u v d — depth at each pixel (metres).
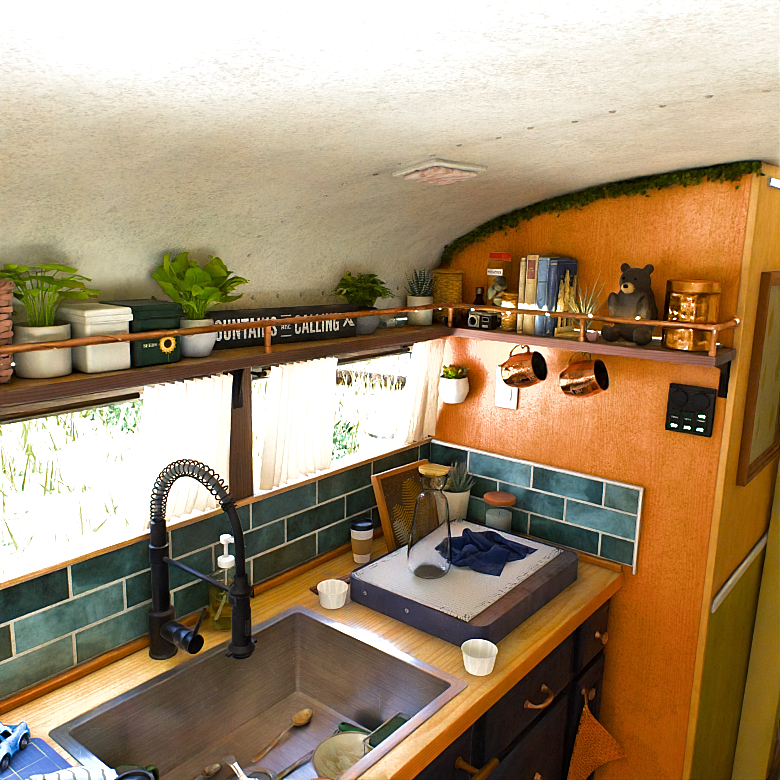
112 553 1.434
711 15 0.624
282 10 0.587
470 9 0.601
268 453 1.689
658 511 1.839
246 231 1.464
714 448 1.732
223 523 1.646
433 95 0.880
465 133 1.106
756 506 2.087
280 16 0.600
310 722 1.594
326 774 1.409
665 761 1.922
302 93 0.830
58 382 1.133
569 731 1.857
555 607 1.715
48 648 1.357
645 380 1.813
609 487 1.900
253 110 0.878
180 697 1.435
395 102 0.900
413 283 1.950
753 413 1.789
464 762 1.366
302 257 1.689
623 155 1.415
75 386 1.147
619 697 1.980
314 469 1.818
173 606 1.490
